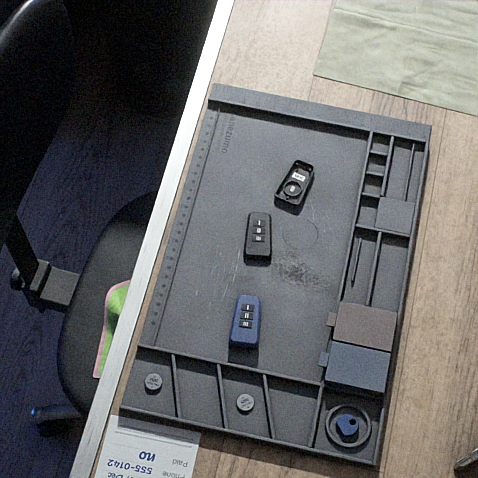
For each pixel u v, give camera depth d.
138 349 1.213
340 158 1.340
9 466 1.979
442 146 1.355
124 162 2.296
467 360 1.218
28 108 1.363
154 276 1.261
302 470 1.154
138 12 2.490
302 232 1.289
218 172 1.327
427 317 1.243
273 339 1.223
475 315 1.245
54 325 2.114
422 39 1.433
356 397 1.192
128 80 2.251
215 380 1.198
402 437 1.174
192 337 1.222
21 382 2.056
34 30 1.309
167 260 1.268
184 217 1.296
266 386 1.189
